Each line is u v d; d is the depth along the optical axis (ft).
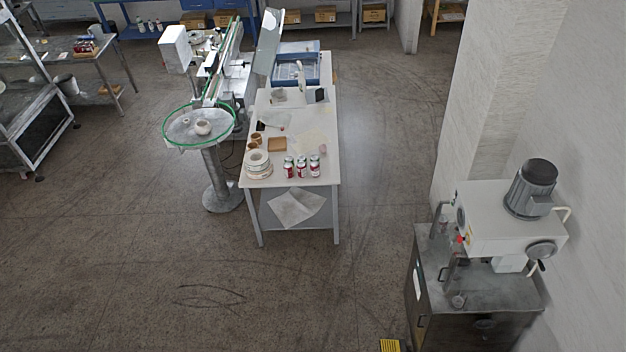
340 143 13.480
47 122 14.303
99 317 9.388
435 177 10.587
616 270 4.833
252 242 10.711
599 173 5.072
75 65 18.589
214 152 10.504
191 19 18.966
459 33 18.792
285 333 8.867
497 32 6.374
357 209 11.343
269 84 12.661
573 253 5.695
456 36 18.591
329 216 10.381
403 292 9.422
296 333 8.853
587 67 5.227
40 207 12.086
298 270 10.010
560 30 5.800
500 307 6.213
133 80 16.195
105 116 15.417
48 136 13.689
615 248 4.835
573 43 5.505
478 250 5.578
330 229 10.882
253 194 11.990
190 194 12.135
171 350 8.733
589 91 5.205
